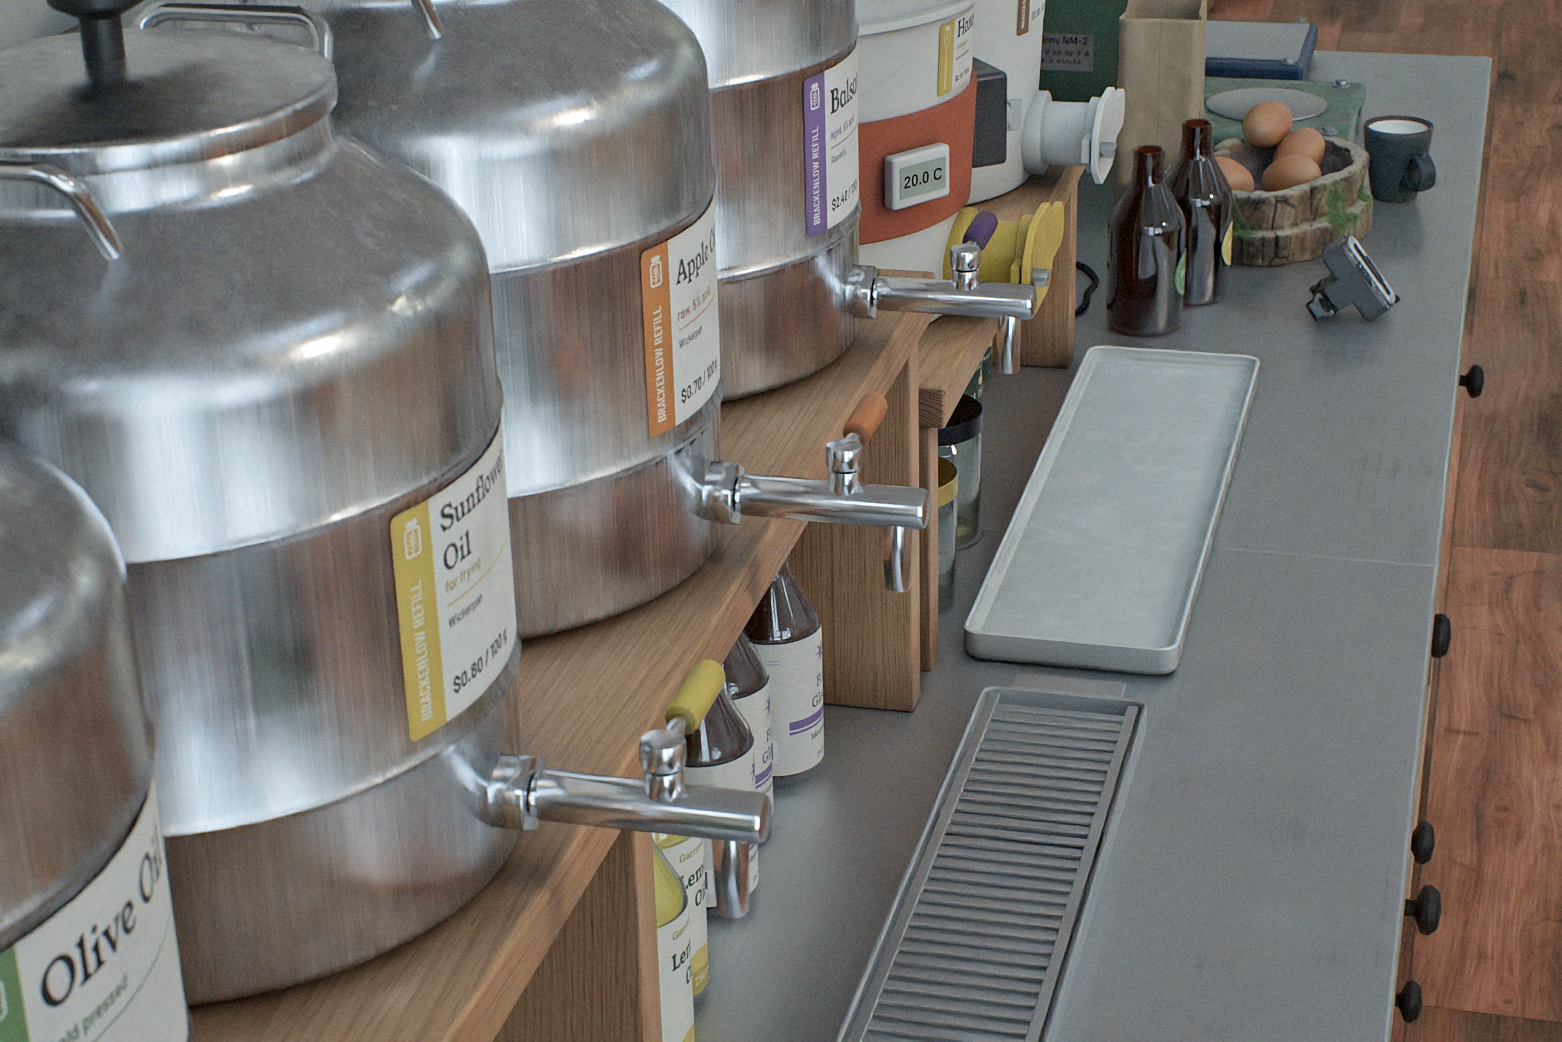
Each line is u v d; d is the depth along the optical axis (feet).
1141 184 7.589
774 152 4.635
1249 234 8.191
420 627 3.097
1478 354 15.736
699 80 3.914
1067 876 4.999
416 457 3.030
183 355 2.833
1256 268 8.213
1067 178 6.960
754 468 4.526
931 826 5.185
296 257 2.940
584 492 3.887
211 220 2.925
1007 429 7.116
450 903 3.255
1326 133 9.091
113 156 2.870
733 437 4.651
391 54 3.670
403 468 3.017
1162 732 5.616
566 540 3.899
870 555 5.593
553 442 3.833
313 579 2.970
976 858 5.075
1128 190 7.620
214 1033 3.092
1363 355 7.532
